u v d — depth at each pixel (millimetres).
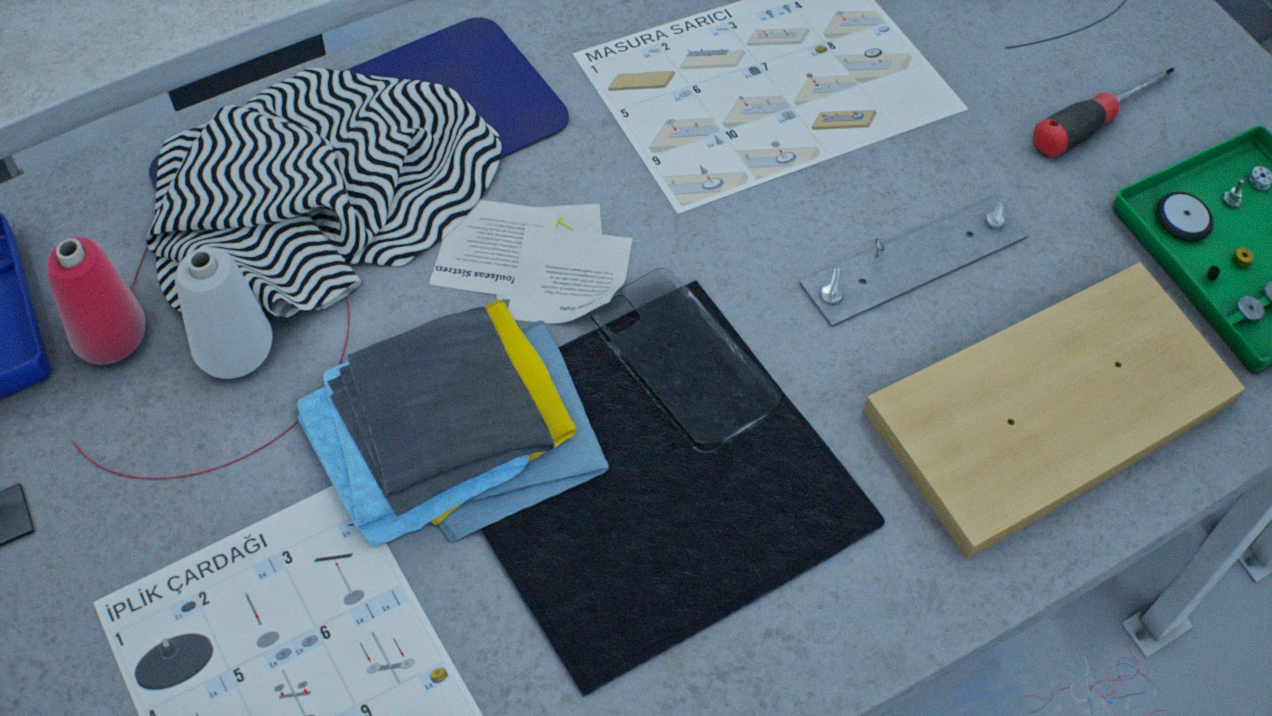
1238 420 1005
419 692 877
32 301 1055
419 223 1098
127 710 862
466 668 888
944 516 946
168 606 907
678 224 1107
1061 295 1072
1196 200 1117
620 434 989
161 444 982
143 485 961
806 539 942
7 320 1041
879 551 941
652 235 1100
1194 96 1210
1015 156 1158
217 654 888
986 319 1057
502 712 871
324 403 990
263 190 1079
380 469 950
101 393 1006
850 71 1212
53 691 867
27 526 934
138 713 861
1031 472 954
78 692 867
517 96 1182
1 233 1088
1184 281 1066
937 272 1079
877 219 1113
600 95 1189
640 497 960
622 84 1197
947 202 1125
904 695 896
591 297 1059
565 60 1214
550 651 897
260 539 939
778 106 1184
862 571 932
